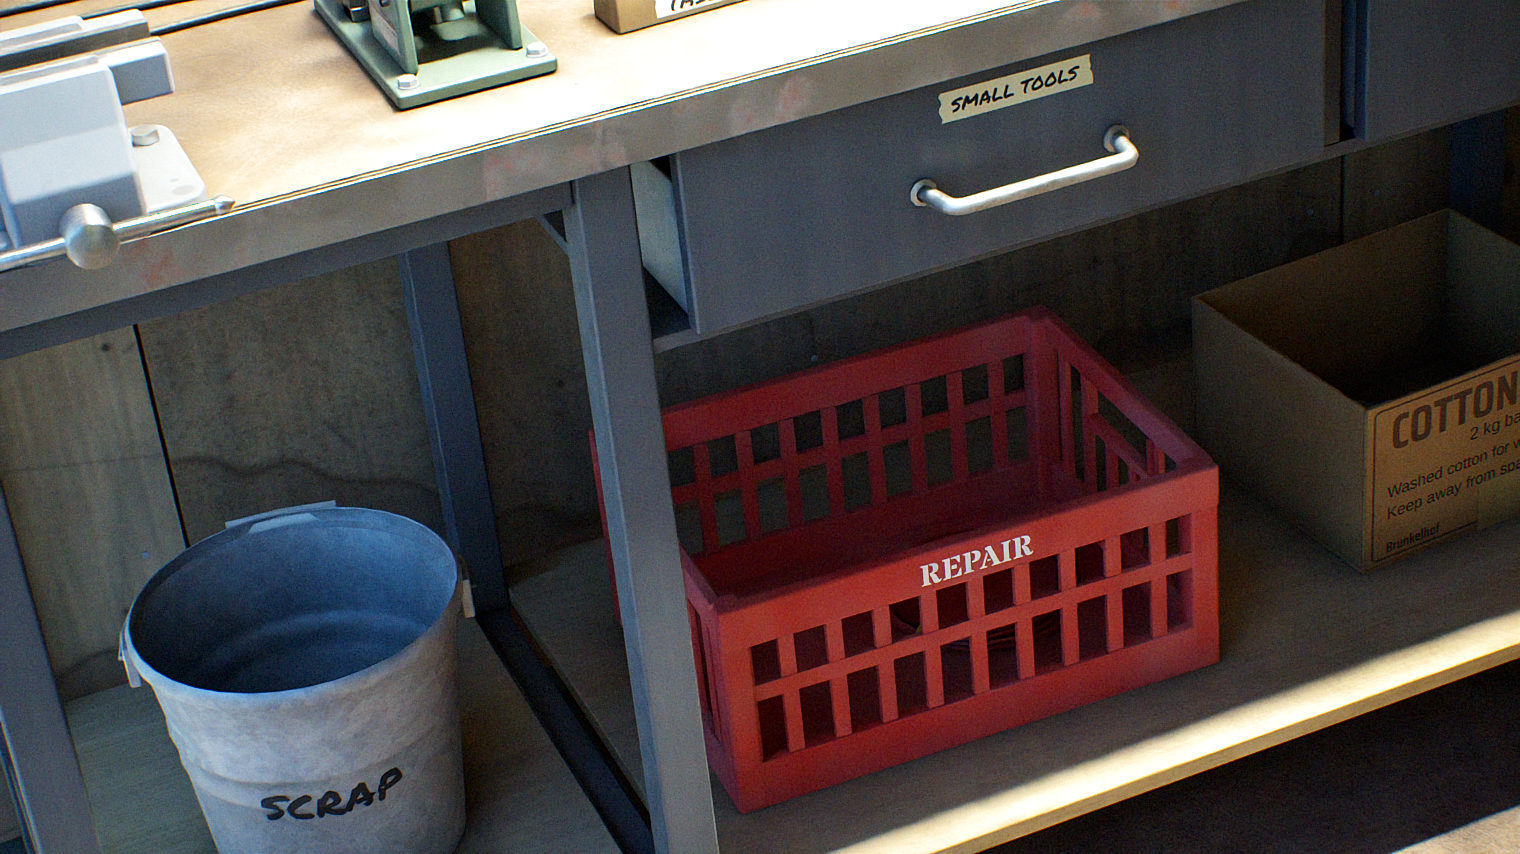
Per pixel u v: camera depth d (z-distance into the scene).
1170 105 1.939
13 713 1.801
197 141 1.765
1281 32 1.949
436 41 1.840
